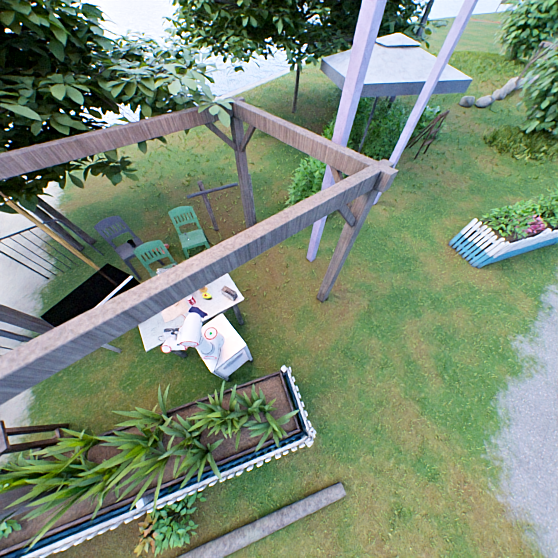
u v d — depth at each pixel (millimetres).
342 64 3372
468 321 2694
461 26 2191
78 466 1386
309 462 1908
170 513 1728
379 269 3192
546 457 1919
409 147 5524
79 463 1526
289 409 1793
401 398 2198
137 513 1424
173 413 1783
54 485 1368
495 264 3236
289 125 1694
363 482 1829
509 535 1649
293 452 1949
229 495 1787
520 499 1764
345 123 1682
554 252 3373
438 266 3209
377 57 3018
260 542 1635
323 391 2240
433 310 2787
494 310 2782
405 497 1774
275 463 1905
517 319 2706
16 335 2128
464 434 2020
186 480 1339
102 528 1383
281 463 1905
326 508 1740
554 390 2233
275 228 985
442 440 1994
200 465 1515
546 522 1688
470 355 2448
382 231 3681
